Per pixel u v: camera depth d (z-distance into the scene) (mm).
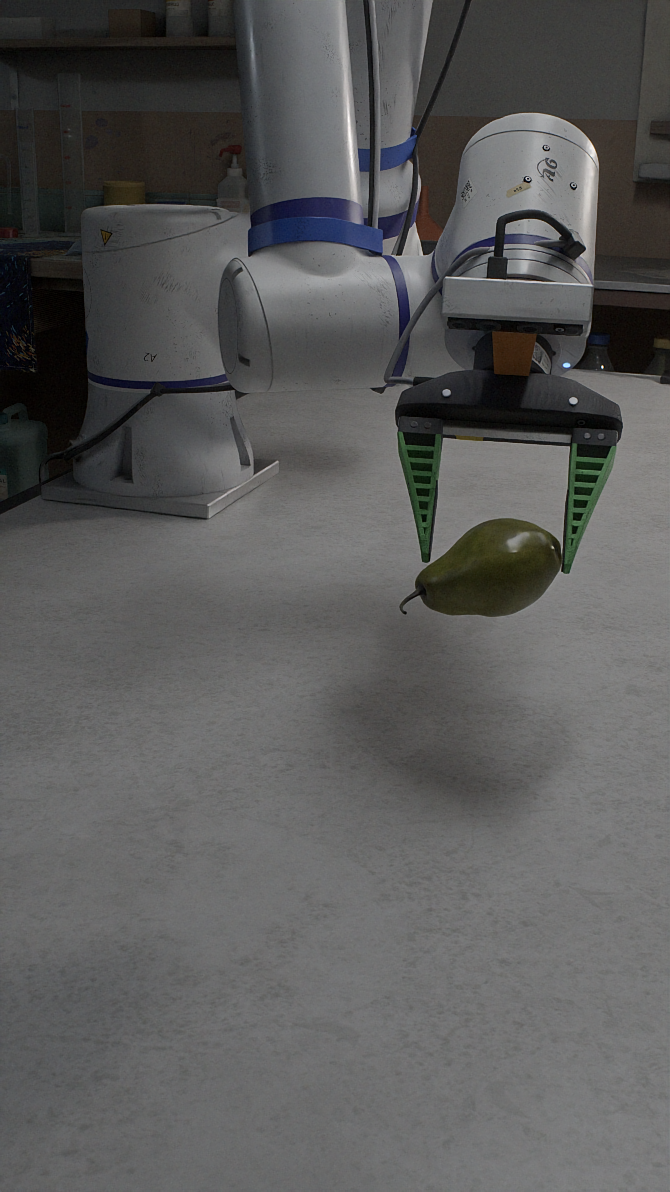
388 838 757
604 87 2612
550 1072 573
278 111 946
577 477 807
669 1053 585
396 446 1642
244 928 672
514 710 922
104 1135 533
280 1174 515
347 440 1667
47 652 1007
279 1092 559
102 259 1306
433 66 2719
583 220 871
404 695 943
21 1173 513
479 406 823
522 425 831
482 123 2721
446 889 708
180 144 2976
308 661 999
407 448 821
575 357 872
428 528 799
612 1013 611
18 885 705
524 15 2621
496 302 776
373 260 969
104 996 618
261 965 643
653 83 2563
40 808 783
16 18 2881
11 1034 591
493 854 742
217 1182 510
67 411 3319
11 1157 520
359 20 1180
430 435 825
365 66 1207
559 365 883
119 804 789
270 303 928
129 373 1333
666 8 2510
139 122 2994
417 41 1214
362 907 691
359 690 950
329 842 752
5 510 1368
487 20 2650
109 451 1358
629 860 738
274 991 624
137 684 954
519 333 799
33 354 2627
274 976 634
